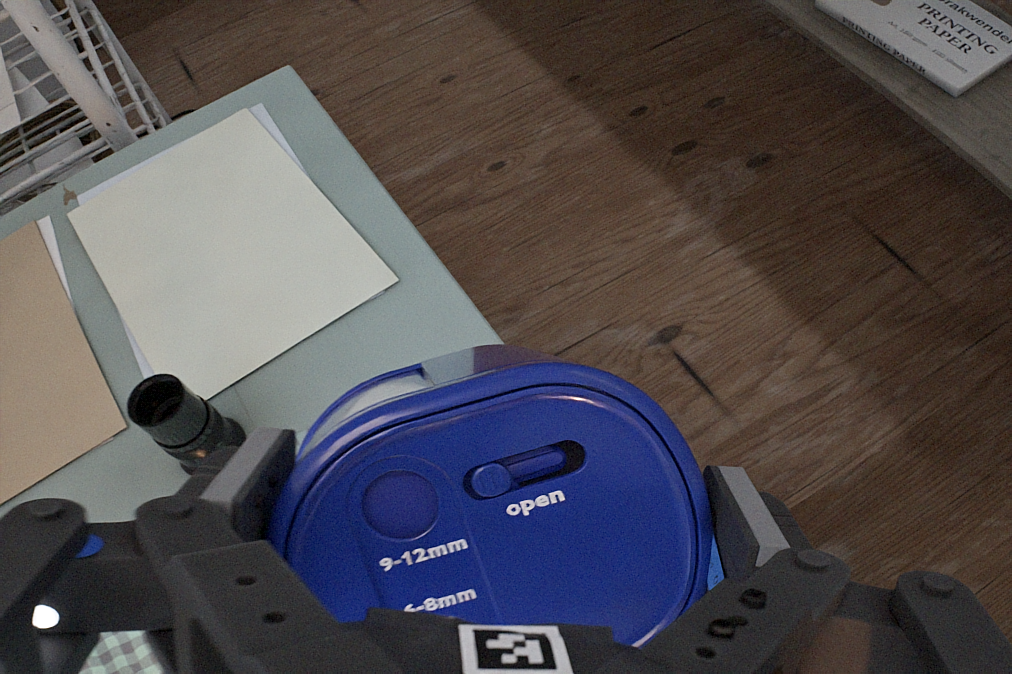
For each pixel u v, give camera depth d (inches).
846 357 50.18
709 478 6.54
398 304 19.84
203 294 20.71
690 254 55.43
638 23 67.42
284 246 21.10
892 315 51.12
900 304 51.42
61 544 4.47
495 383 5.92
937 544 43.74
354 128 65.61
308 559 5.82
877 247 53.72
